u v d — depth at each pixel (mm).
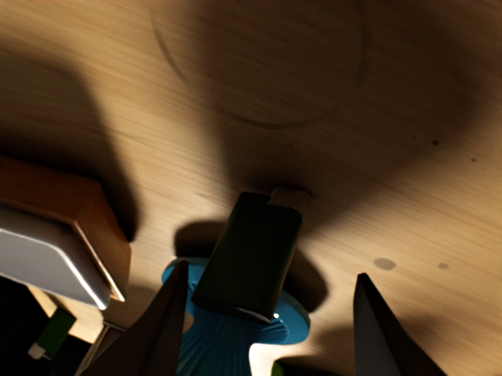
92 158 233
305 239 221
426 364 102
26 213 228
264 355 395
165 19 146
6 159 255
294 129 164
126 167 228
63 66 183
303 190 191
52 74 190
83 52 172
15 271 292
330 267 234
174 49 155
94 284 255
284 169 184
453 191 160
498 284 194
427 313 235
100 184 246
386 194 174
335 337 305
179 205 239
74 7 156
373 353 118
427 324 245
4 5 168
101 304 270
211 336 250
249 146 181
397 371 101
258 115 165
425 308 232
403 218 182
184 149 198
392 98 139
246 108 165
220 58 151
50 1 158
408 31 120
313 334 315
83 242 232
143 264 327
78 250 232
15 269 292
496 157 142
